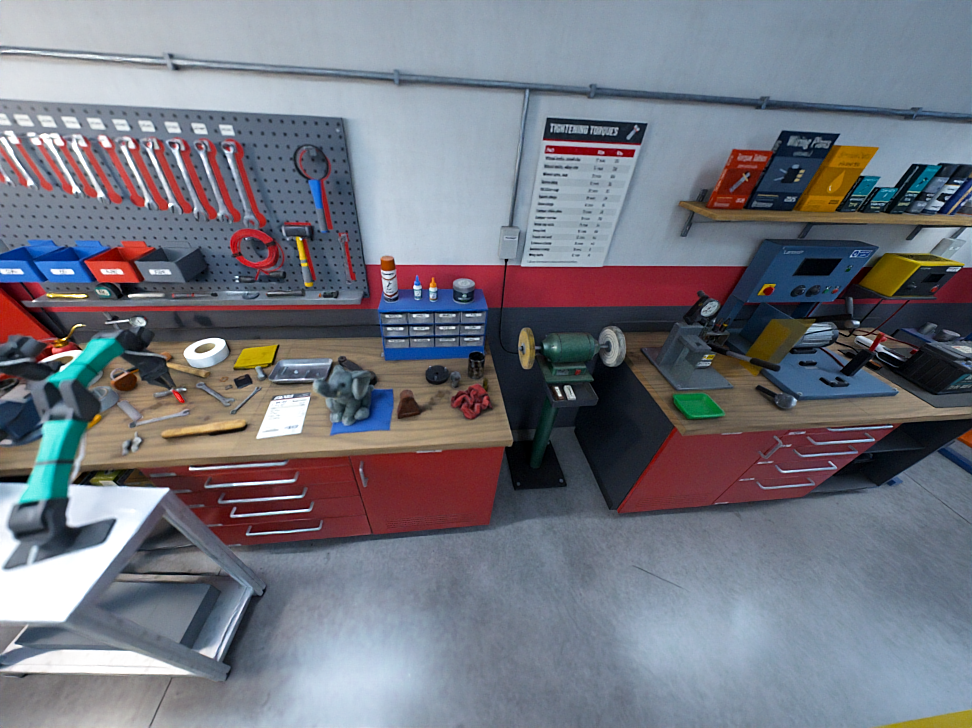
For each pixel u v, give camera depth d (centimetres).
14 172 109.1
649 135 125.0
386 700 123.2
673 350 150.4
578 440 225.7
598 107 117.7
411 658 132.9
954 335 175.2
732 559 169.1
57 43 94.4
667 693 128.3
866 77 120.6
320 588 150.5
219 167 114.2
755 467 160.2
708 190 140.4
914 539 182.1
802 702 128.1
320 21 97.2
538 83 110.1
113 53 95.5
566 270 157.2
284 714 119.1
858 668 137.0
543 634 141.0
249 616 141.2
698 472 157.2
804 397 141.4
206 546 112.3
